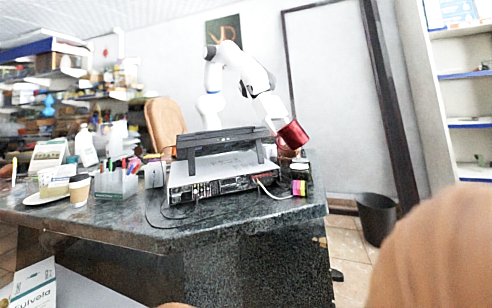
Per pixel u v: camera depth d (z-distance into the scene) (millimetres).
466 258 134
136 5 2380
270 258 749
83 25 2799
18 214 713
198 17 2656
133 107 2601
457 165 1535
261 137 850
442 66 1699
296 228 773
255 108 730
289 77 2080
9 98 3290
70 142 1770
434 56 1724
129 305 659
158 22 2885
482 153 1563
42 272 652
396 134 1689
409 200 1590
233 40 2419
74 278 785
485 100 1585
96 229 584
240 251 790
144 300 741
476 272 121
